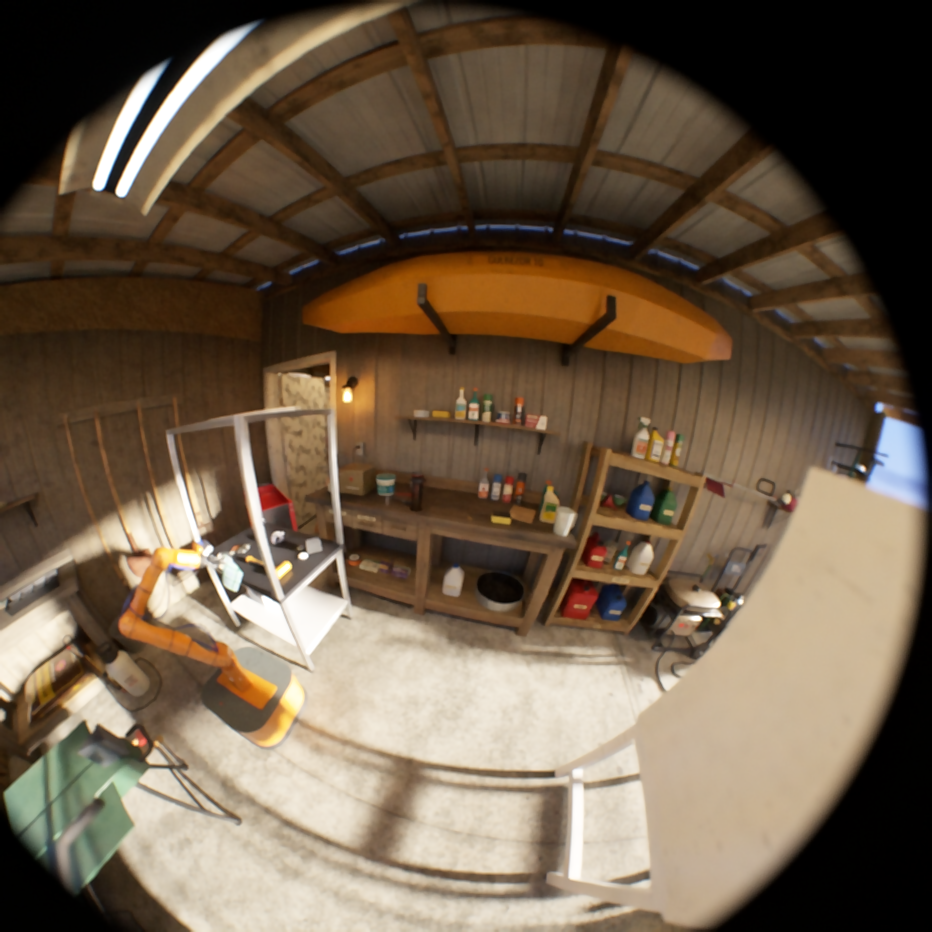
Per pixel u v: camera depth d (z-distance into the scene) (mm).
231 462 2099
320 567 1310
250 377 2044
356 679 1308
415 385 1771
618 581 1368
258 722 737
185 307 1101
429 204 845
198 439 1677
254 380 2106
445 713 1119
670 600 1229
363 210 776
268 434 2419
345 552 2668
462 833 500
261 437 2418
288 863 295
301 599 1650
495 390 1596
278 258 1289
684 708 278
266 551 910
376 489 1917
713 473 1113
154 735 577
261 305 1805
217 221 587
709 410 977
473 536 1467
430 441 1914
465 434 1802
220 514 2063
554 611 1634
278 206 664
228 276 1287
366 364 1814
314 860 338
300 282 1587
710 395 931
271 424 2385
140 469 1195
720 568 1277
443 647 1583
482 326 1135
